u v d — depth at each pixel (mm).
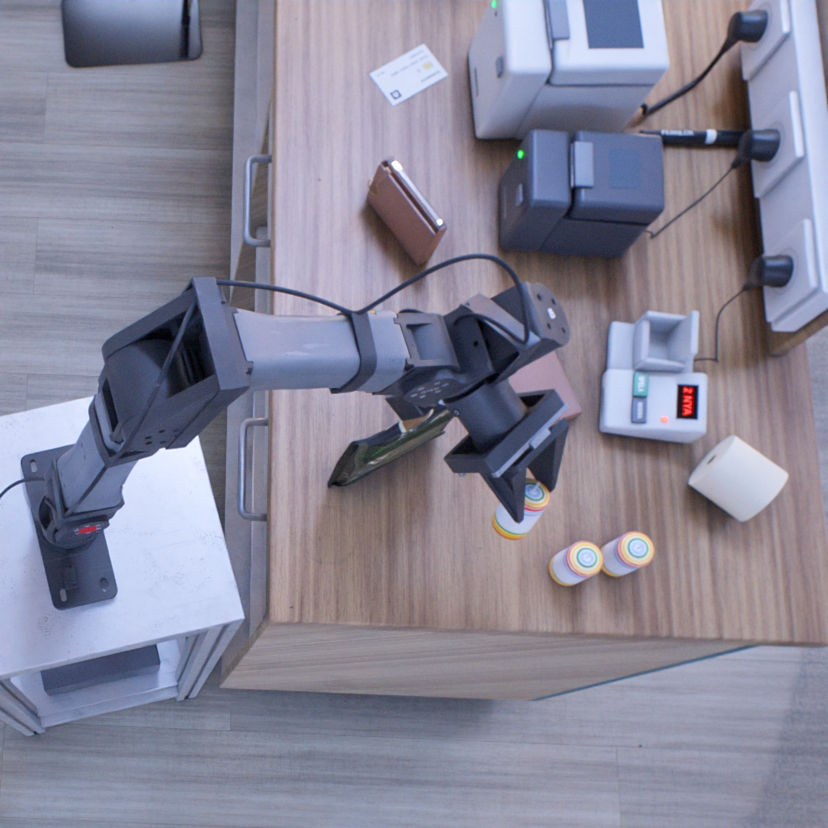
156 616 1199
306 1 1391
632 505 1242
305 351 843
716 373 1279
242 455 1356
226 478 2115
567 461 1254
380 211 1314
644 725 2109
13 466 1237
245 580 2066
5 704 1470
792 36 1214
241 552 2079
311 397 1271
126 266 2324
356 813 2071
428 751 2097
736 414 1267
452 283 1304
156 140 2392
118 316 2298
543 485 1073
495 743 2101
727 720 2112
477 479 1249
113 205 2356
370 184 1333
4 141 2391
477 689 1887
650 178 1207
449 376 911
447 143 1346
